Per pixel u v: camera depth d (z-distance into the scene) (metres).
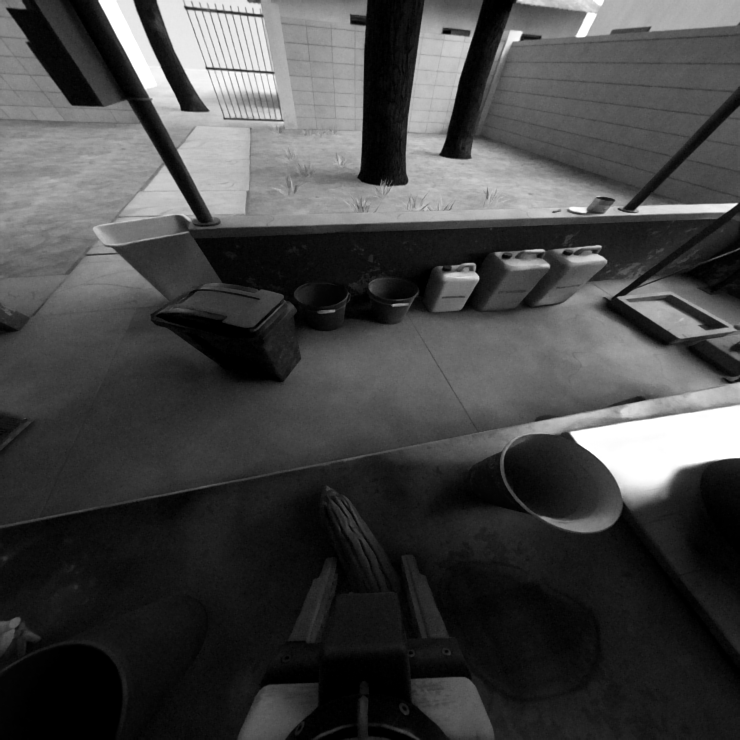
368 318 1.538
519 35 5.175
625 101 3.809
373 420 1.093
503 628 0.196
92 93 0.602
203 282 1.416
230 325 0.799
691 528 0.235
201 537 0.224
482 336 1.483
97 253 1.870
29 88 4.613
